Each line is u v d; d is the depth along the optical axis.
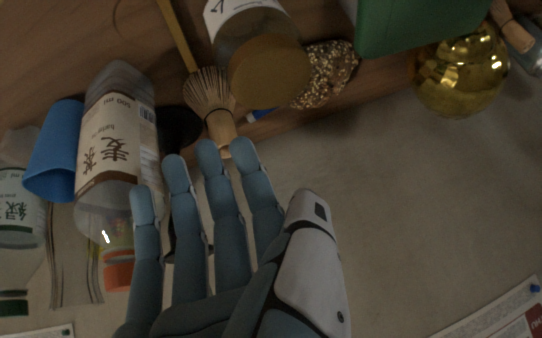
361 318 0.291
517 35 0.233
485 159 0.339
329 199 0.367
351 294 0.307
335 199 0.366
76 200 0.154
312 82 0.279
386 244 0.324
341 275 0.056
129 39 0.198
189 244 0.113
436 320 0.267
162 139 0.299
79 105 0.225
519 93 0.371
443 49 0.228
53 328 0.350
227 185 0.134
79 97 0.228
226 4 0.164
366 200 0.356
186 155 0.393
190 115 0.308
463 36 0.208
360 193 0.362
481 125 0.363
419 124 0.388
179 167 0.128
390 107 0.412
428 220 0.324
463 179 0.335
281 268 0.051
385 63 0.341
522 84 0.377
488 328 0.242
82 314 0.356
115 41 0.194
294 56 0.153
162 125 0.295
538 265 0.255
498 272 0.270
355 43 0.188
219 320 0.068
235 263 0.101
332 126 0.417
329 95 0.299
